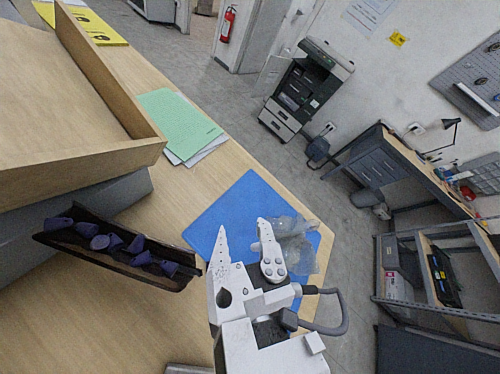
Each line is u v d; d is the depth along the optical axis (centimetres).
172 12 266.4
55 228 15.9
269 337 8.3
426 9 123.2
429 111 155.7
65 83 23.3
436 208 190.4
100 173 19.2
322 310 120.9
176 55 234.7
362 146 187.5
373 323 132.4
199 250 33.2
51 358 18.9
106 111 26.0
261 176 52.3
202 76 231.5
